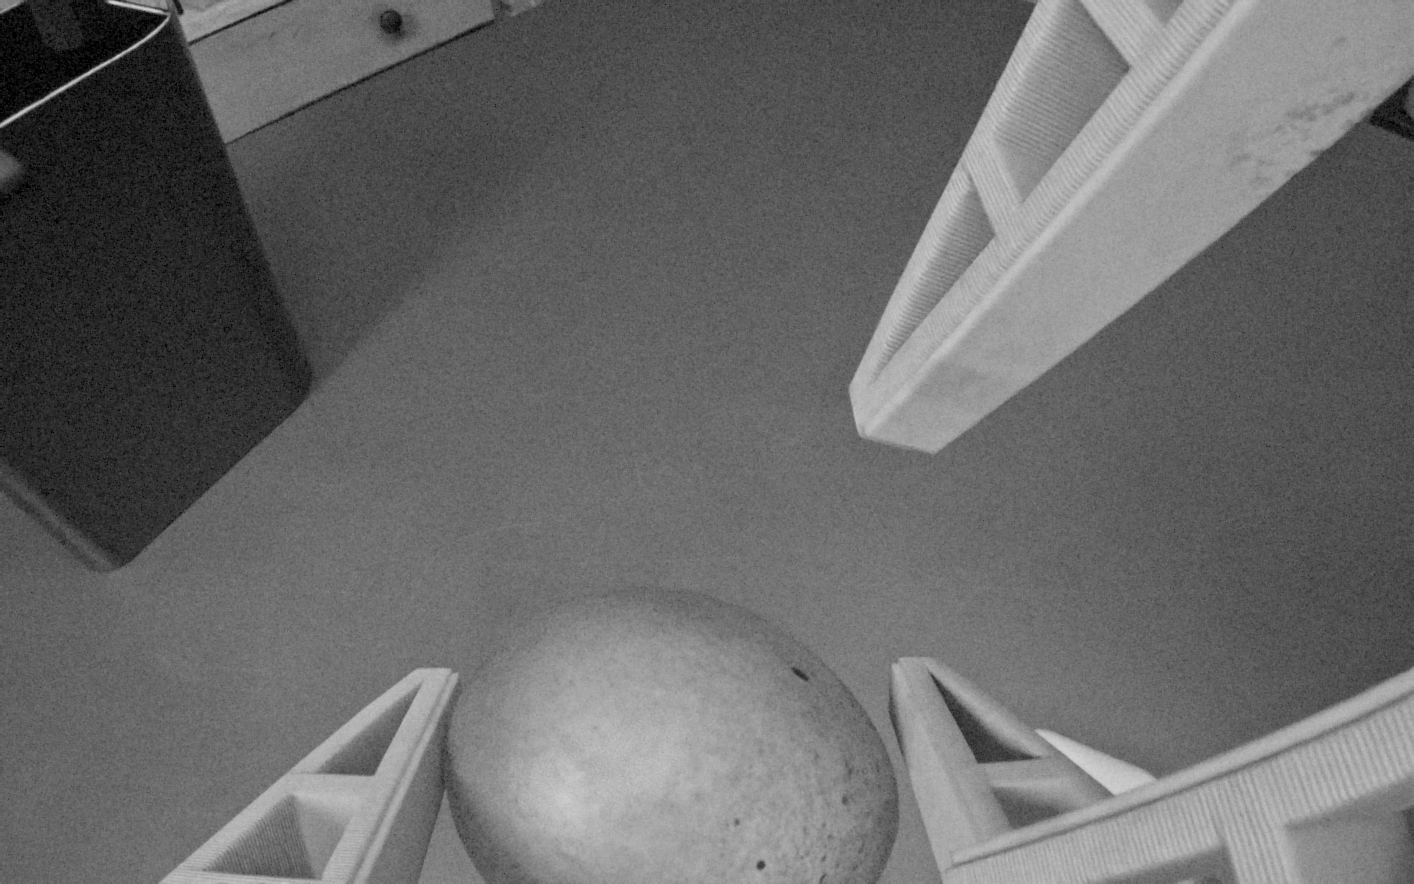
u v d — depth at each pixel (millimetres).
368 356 509
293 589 397
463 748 88
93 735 350
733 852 78
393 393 484
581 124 679
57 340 346
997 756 89
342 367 505
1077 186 54
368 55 1052
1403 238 481
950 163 585
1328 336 434
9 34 414
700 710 83
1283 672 313
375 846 74
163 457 415
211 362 421
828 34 745
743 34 762
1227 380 422
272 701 357
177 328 397
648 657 87
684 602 97
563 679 86
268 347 450
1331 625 323
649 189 603
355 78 1056
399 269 568
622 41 780
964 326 63
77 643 385
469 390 479
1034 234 57
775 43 743
